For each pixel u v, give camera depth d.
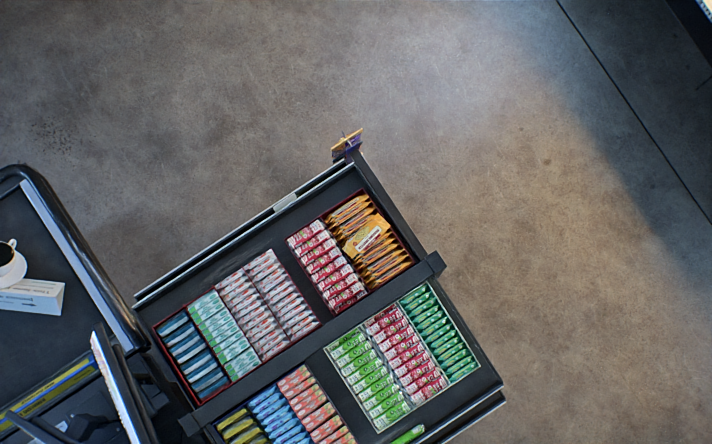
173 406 3.818
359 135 3.442
